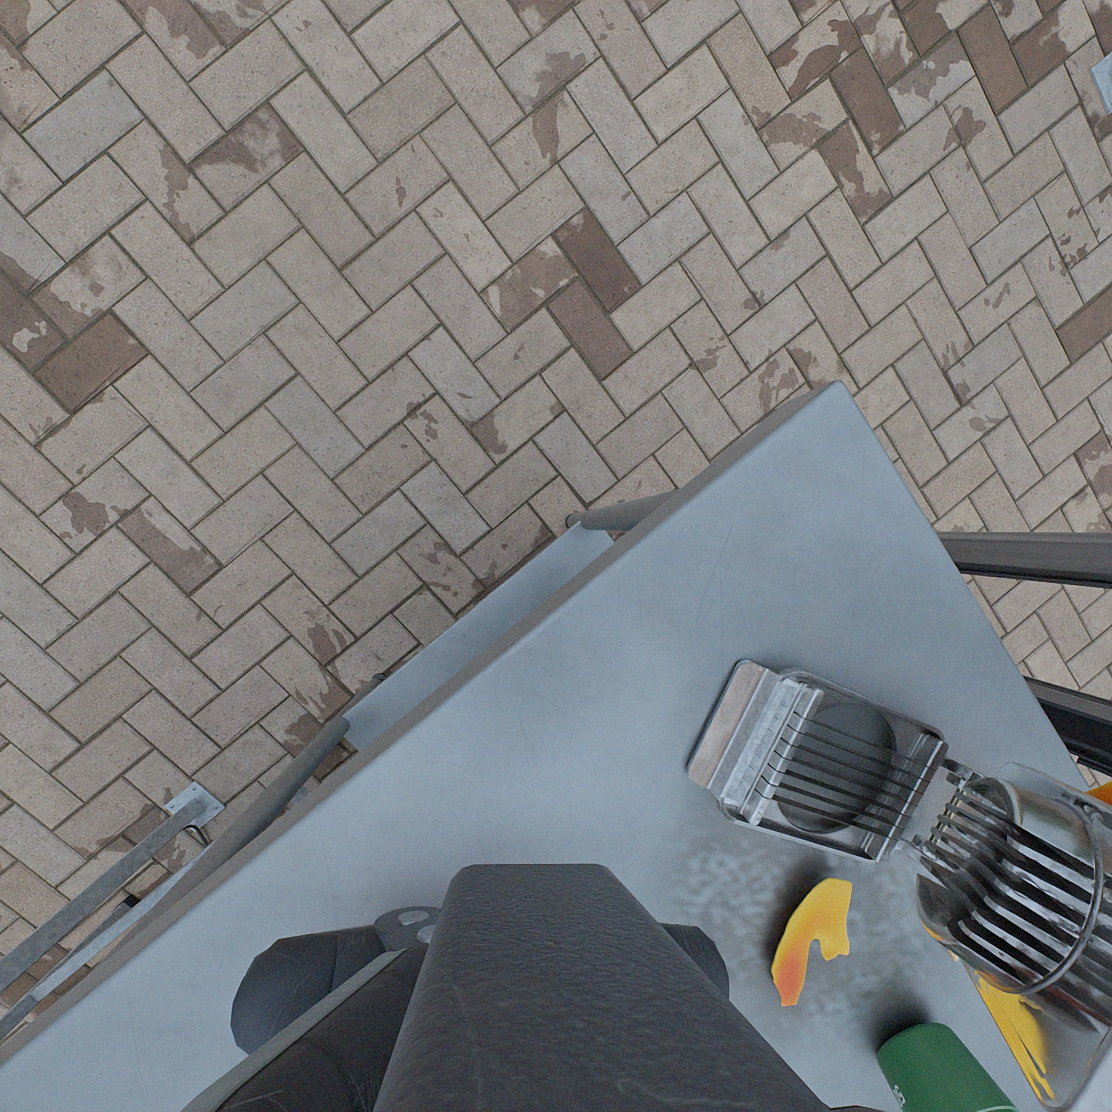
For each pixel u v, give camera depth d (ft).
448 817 0.637
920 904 0.550
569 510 3.374
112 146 2.746
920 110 3.267
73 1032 0.617
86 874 3.332
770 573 0.642
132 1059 0.632
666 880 0.693
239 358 2.974
